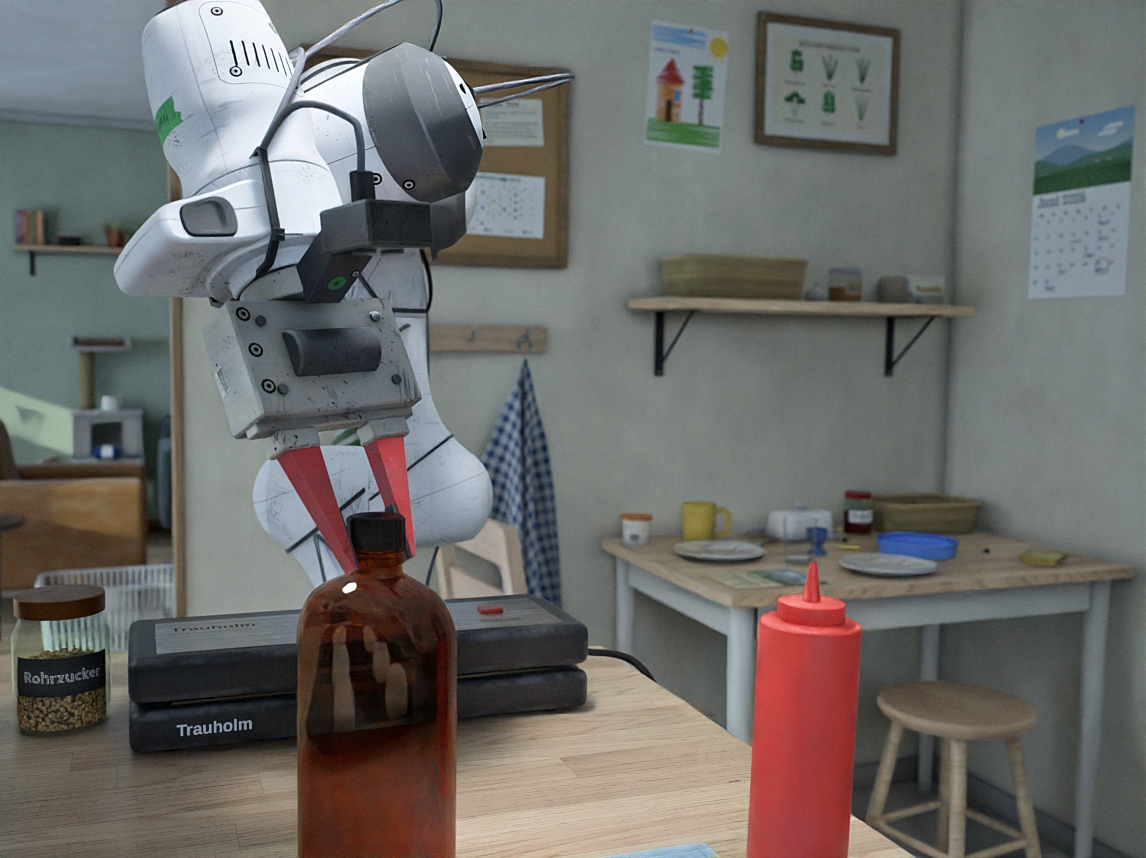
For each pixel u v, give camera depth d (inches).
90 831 28.16
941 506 113.41
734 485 115.75
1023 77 112.84
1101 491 104.50
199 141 25.03
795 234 115.88
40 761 32.71
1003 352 116.04
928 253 121.72
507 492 105.80
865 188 118.33
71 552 188.09
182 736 33.18
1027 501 113.22
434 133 27.88
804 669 23.78
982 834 112.97
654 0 108.48
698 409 113.63
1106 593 99.81
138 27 188.75
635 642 113.27
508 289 105.74
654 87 109.17
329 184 25.72
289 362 24.16
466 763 33.02
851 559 97.78
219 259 24.45
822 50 114.86
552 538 107.29
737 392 115.01
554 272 107.18
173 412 96.12
